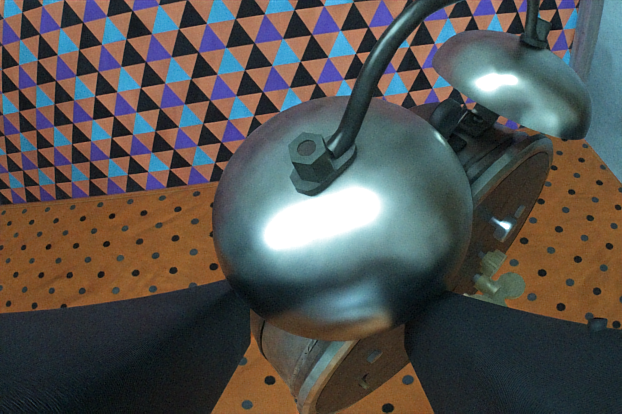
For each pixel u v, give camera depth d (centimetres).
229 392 40.1
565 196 62.4
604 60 123.6
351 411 38.6
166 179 66.5
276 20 56.4
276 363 10.2
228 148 65.7
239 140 65.3
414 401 39.2
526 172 11.4
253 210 7.2
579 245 54.5
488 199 9.6
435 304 6.9
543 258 53.6
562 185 64.4
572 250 54.0
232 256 7.1
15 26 47.1
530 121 10.0
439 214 6.9
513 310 5.9
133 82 56.4
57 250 55.4
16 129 55.3
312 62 60.9
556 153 70.6
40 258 53.6
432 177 7.3
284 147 7.8
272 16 56.0
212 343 5.9
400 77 65.1
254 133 8.6
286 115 8.6
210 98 60.5
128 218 62.1
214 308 6.4
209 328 5.9
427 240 6.7
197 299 6.3
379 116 8.1
